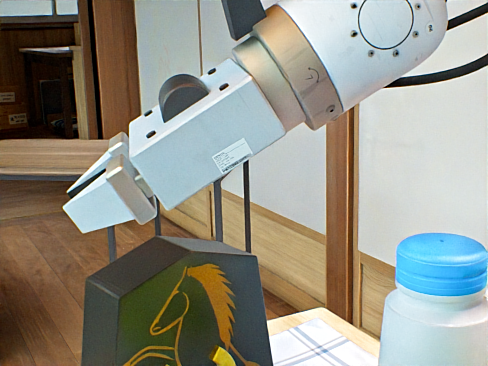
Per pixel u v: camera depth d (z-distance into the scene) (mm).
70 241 2931
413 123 1572
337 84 379
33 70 6340
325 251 1979
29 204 3564
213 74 424
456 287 275
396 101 1614
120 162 376
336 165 1838
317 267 2051
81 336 2031
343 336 447
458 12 1405
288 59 371
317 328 459
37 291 2387
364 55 374
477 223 1438
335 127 1818
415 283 281
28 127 6122
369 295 1834
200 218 2905
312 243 2058
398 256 290
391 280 1741
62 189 3871
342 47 371
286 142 2091
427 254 278
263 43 381
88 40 3304
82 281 2468
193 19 2665
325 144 1904
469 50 1393
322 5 373
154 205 386
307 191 2022
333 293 1937
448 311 279
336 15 370
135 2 3227
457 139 1456
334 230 1889
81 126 3774
